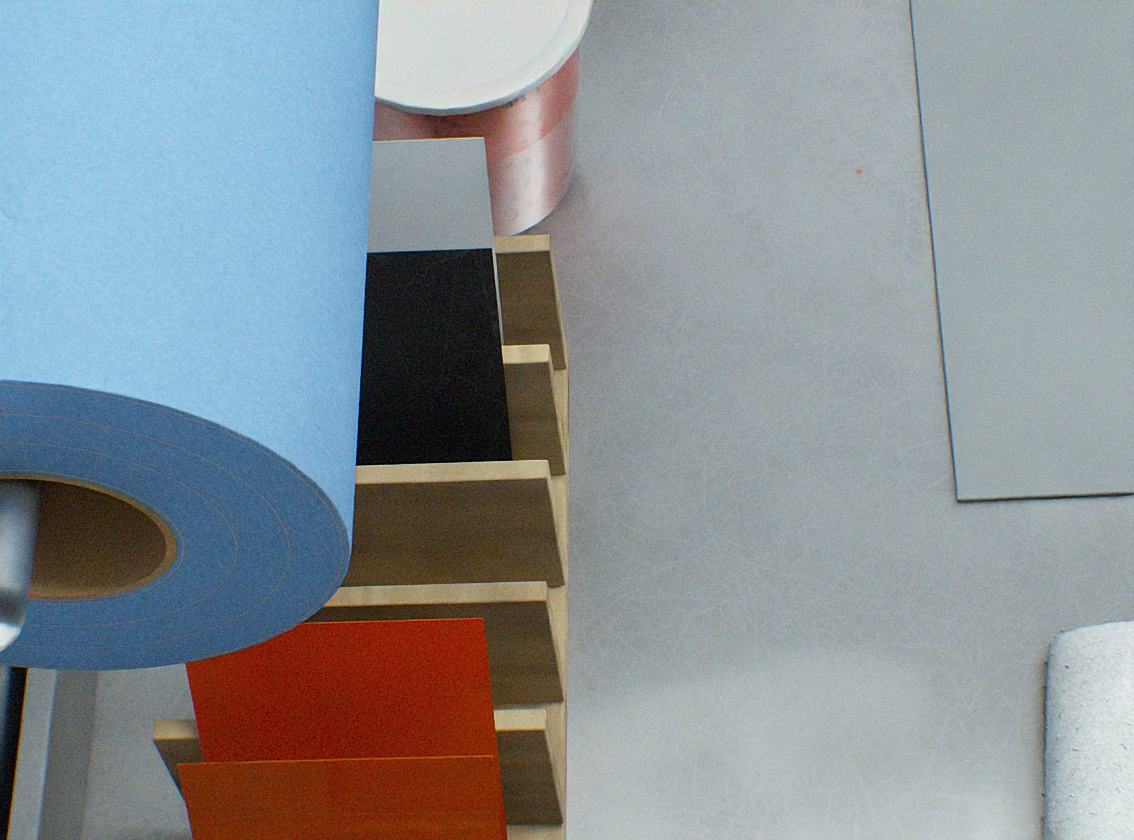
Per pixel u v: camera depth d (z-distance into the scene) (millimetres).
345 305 652
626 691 1054
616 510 1094
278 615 676
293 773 893
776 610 1066
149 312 595
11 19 627
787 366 1122
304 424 617
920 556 1073
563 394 1112
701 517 1090
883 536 1079
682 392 1120
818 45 1204
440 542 1035
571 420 1117
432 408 1029
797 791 1027
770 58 1203
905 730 1036
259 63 646
